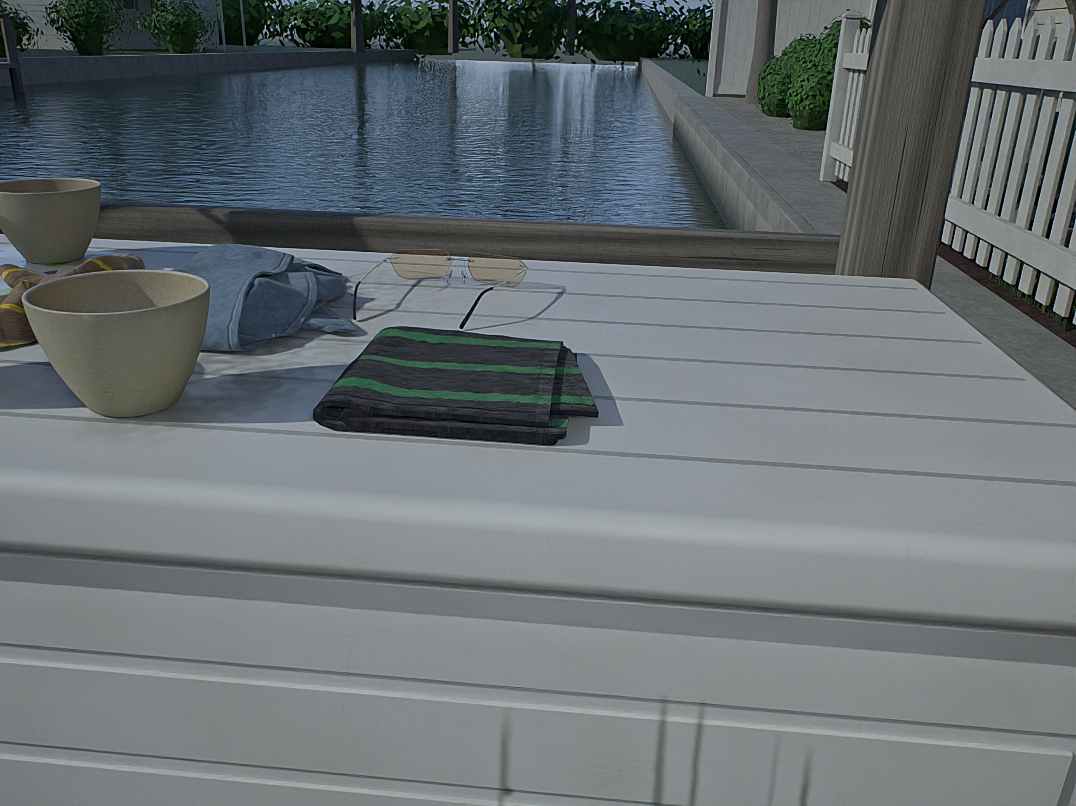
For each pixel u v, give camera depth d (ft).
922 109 3.103
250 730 1.755
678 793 1.713
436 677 1.665
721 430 1.764
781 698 1.611
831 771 1.660
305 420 1.751
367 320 2.379
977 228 10.759
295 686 1.708
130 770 1.826
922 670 1.562
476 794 1.774
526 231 3.682
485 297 2.625
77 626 1.700
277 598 1.633
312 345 2.175
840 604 1.441
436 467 1.575
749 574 1.434
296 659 1.680
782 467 1.616
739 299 2.687
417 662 1.657
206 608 1.656
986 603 1.413
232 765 1.806
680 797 1.716
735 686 1.610
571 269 2.981
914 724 1.616
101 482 1.505
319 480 1.517
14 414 1.733
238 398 1.846
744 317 2.508
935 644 1.540
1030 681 1.550
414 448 1.646
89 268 2.460
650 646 1.596
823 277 2.978
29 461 1.551
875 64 3.206
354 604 1.622
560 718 1.673
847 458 1.659
